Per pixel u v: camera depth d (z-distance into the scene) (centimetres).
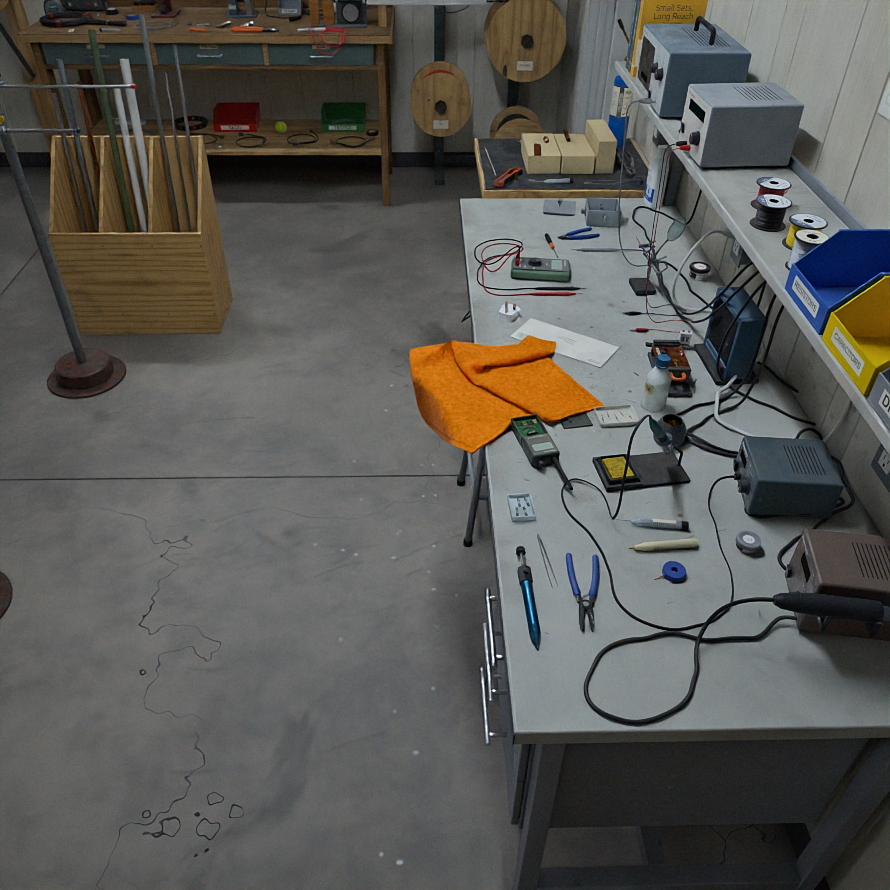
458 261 396.3
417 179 479.6
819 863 149.1
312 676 209.9
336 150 430.1
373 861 173.8
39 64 396.4
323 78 460.9
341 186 470.2
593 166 272.7
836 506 143.2
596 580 131.5
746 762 132.4
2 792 185.0
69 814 181.2
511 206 252.9
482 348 187.3
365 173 486.5
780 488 139.9
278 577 236.2
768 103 157.8
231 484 267.7
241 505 259.9
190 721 199.5
